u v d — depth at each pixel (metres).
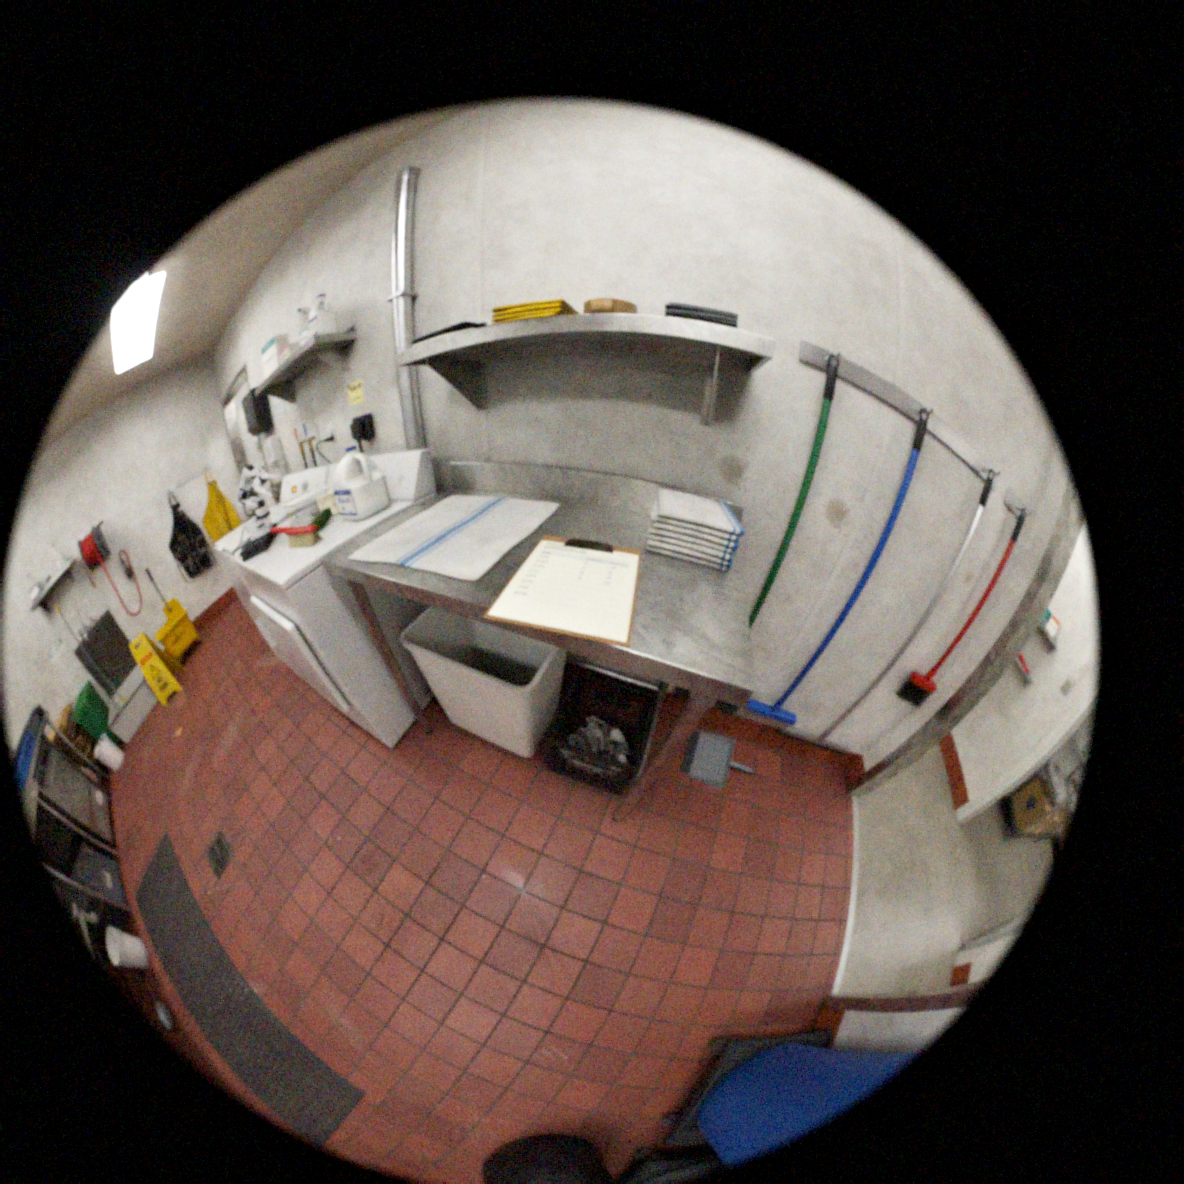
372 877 0.838
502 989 0.590
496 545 0.644
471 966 0.645
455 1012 0.502
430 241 0.347
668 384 0.573
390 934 0.688
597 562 0.592
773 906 0.708
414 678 1.263
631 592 0.519
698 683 0.406
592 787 1.158
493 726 1.124
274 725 1.269
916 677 0.583
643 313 0.451
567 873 0.913
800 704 1.010
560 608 0.484
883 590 0.583
